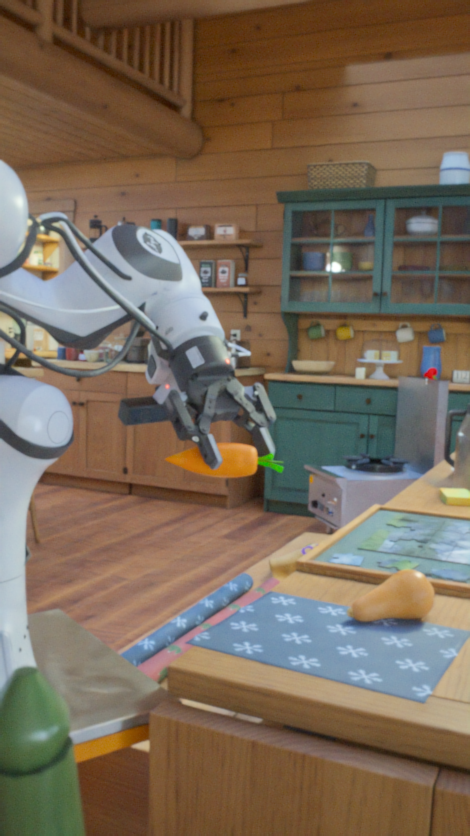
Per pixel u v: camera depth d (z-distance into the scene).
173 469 5.221
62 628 1.157
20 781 0.244
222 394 0.966
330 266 4.867
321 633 1.000
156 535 4.393
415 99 4.869
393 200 4.666
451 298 4.869
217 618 1.752
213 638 0.973
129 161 5.777
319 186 4.877
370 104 4.991
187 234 5.464
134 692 0.958
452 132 4.792
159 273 0.949
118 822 1.318
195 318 0.975
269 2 3.966
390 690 0.842
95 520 4.691
